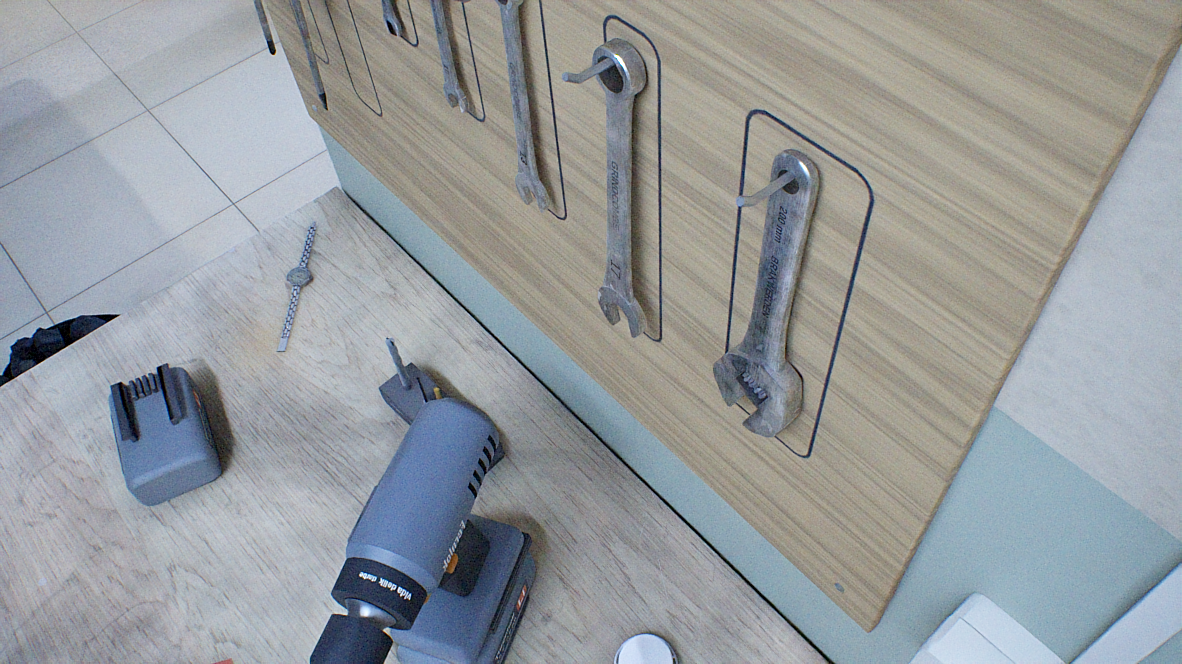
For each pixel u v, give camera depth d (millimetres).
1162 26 259
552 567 816
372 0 682
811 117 390
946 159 347
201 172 2420
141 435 864
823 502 584
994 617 518
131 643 800
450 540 599
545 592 803
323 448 900
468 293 964
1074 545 440
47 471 904
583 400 875
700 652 766
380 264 1030
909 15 323
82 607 822
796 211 417
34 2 2913
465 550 674
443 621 704
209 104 2575
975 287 373
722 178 466
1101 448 390
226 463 897
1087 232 334
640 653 749
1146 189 306
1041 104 303
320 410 925
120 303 2180
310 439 906
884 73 346
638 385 711
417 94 719
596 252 632
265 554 840
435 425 622
